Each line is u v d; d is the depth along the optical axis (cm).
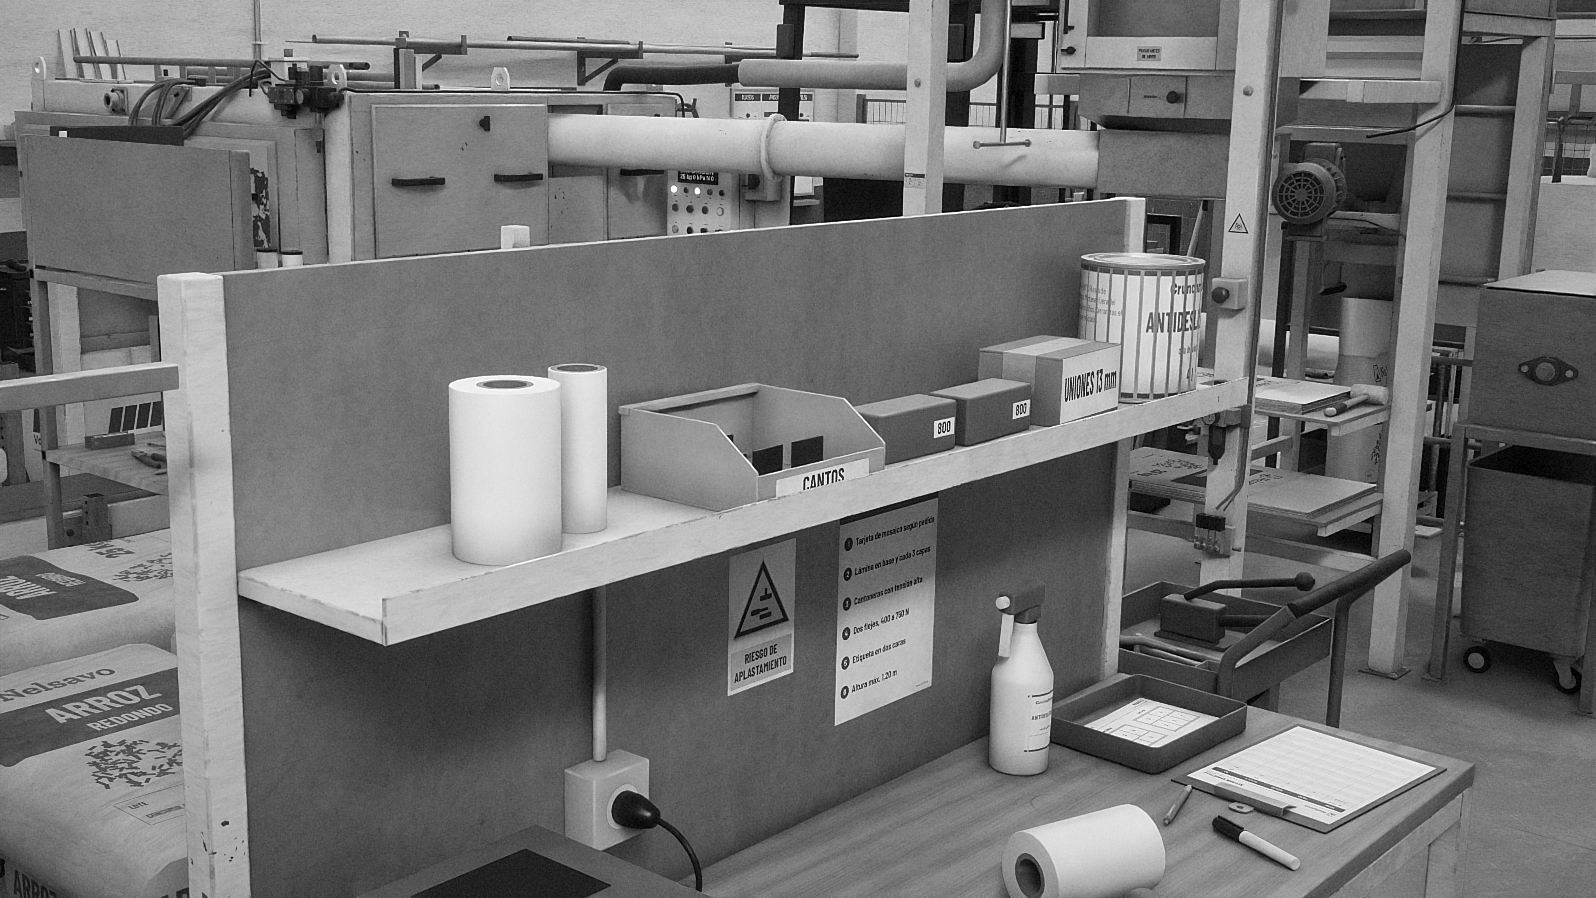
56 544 422.7
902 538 235.1
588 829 191.7
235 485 156.7
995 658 257.3
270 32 907.3
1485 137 608.9
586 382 169.8
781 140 561.6
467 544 161.7
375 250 543.3
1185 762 247.2
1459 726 514.7
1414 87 504.7
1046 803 232.3
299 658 164.6
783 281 209.1
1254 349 444.8
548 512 162.5
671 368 196.8
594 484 172.3
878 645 234.5
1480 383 538.0
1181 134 511.5
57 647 262.7
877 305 223.6
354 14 943.7
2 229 817.3
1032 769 241.1
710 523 172.9
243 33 895.8
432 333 170.8
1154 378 245.7
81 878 194.3
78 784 204.0
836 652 227.8
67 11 825.6
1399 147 658.0
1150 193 518.0
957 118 640.4
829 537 223.1
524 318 179.4
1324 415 524.9
